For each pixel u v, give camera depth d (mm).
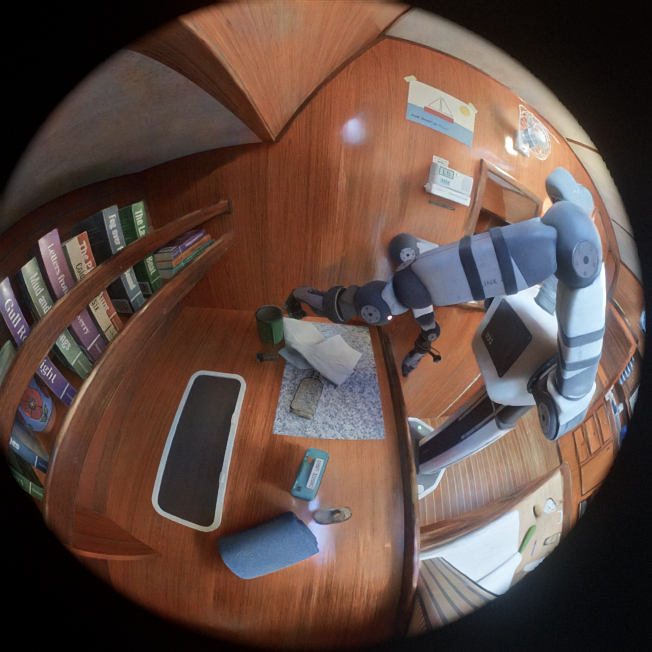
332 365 556
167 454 329
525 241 110
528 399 251
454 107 238
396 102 280
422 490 699
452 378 946
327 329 692
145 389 450
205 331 652
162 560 120
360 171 429
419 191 438
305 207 506
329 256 594
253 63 68
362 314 301
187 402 444
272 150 404
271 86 134
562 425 113
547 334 204
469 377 941
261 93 134
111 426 308
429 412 1209
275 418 445
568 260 73
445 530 415
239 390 491
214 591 96
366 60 194
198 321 689
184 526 213
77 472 77
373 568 172
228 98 109
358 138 370
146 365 504
